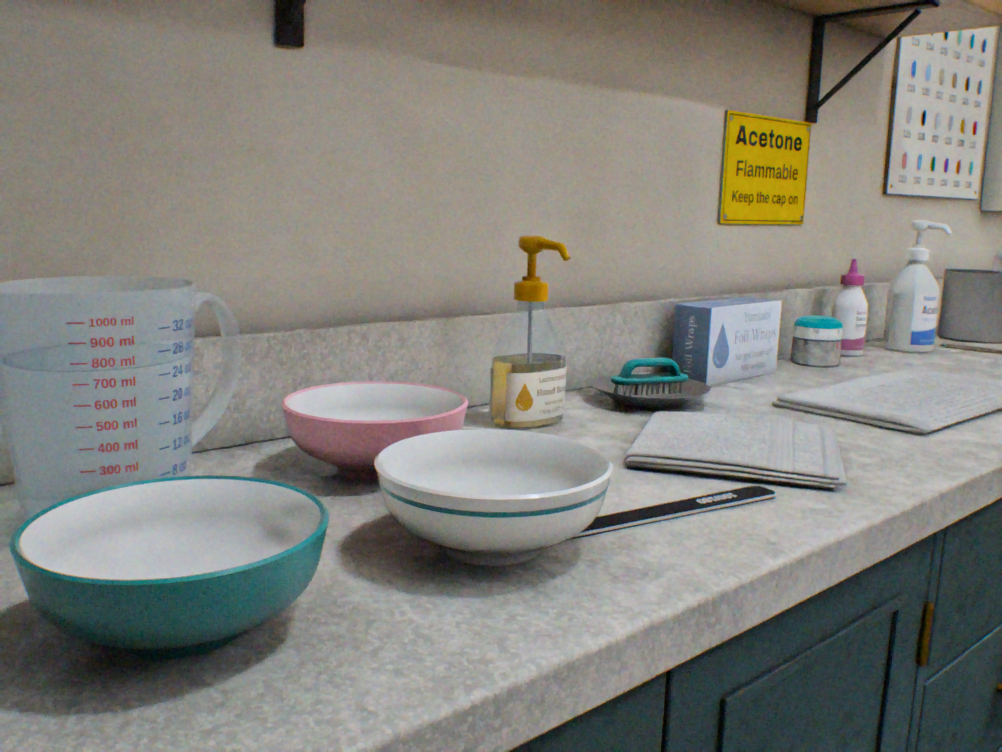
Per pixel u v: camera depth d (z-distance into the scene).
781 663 0.564
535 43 0.885
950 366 1.170
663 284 1.077
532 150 0.905
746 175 1.147
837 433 0.800
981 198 1.653
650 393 0.897
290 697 0.354
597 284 1.001
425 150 0.820
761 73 1.141
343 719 0.340
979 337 1.394
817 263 1.304
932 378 1.028
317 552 0.393
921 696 0.737
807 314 1.253
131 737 0.324
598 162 0.971
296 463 0.671
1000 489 0.724
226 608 0.351
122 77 0.637
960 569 0.748
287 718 0.339
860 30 1.274
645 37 0.988
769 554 0.514
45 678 0.362
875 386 0.968
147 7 0.640
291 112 0.727
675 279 1.091
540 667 0.384
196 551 0.451
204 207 0.692
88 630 0.344
